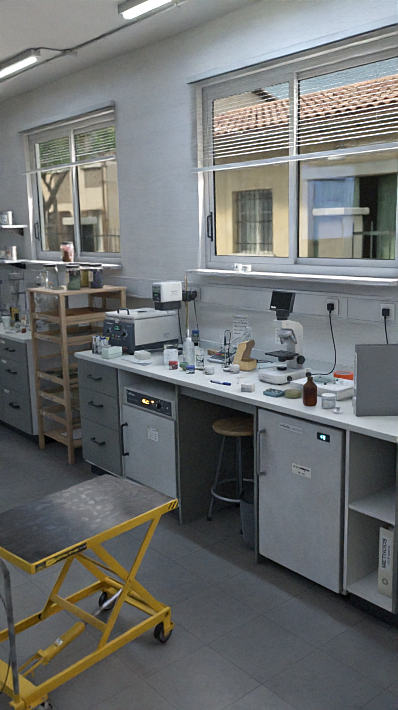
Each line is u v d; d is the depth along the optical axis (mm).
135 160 5000
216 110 4197
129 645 2808
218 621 2963
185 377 3761
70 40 4538
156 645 2804
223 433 3757
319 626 2907
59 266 6153
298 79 3650
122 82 4987
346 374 3514
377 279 3414
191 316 4744
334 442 2935
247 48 3967
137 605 2912
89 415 4590
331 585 3072
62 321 4774
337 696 2475
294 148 3868
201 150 4462
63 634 2674
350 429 2817
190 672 2629
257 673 2613
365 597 2926
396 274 3449
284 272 4046
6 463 5047
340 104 3475
